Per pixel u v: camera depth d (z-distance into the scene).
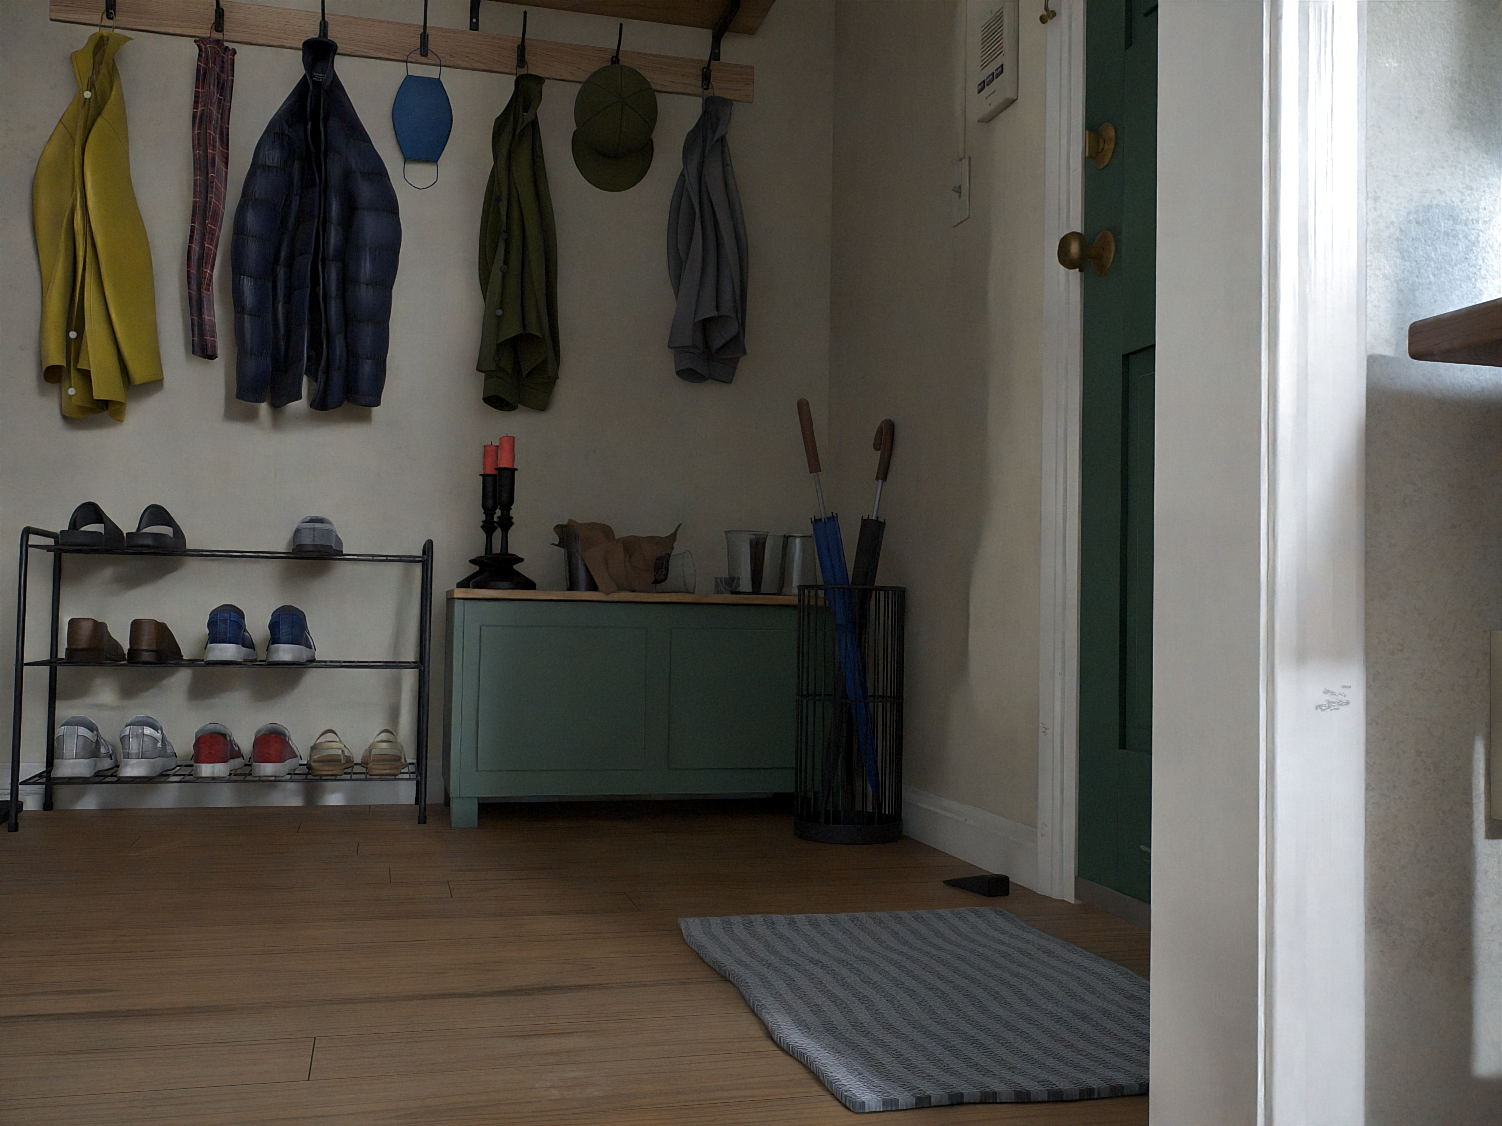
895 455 2.850
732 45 3.261
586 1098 1.203
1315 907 0.820
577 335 3.145
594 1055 1.320
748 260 3.120
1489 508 0.874
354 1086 1.222
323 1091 1.208
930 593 2.647
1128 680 1.969
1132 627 1.962
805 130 3.301
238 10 2.963
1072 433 2.116
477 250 3.093
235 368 2.954
